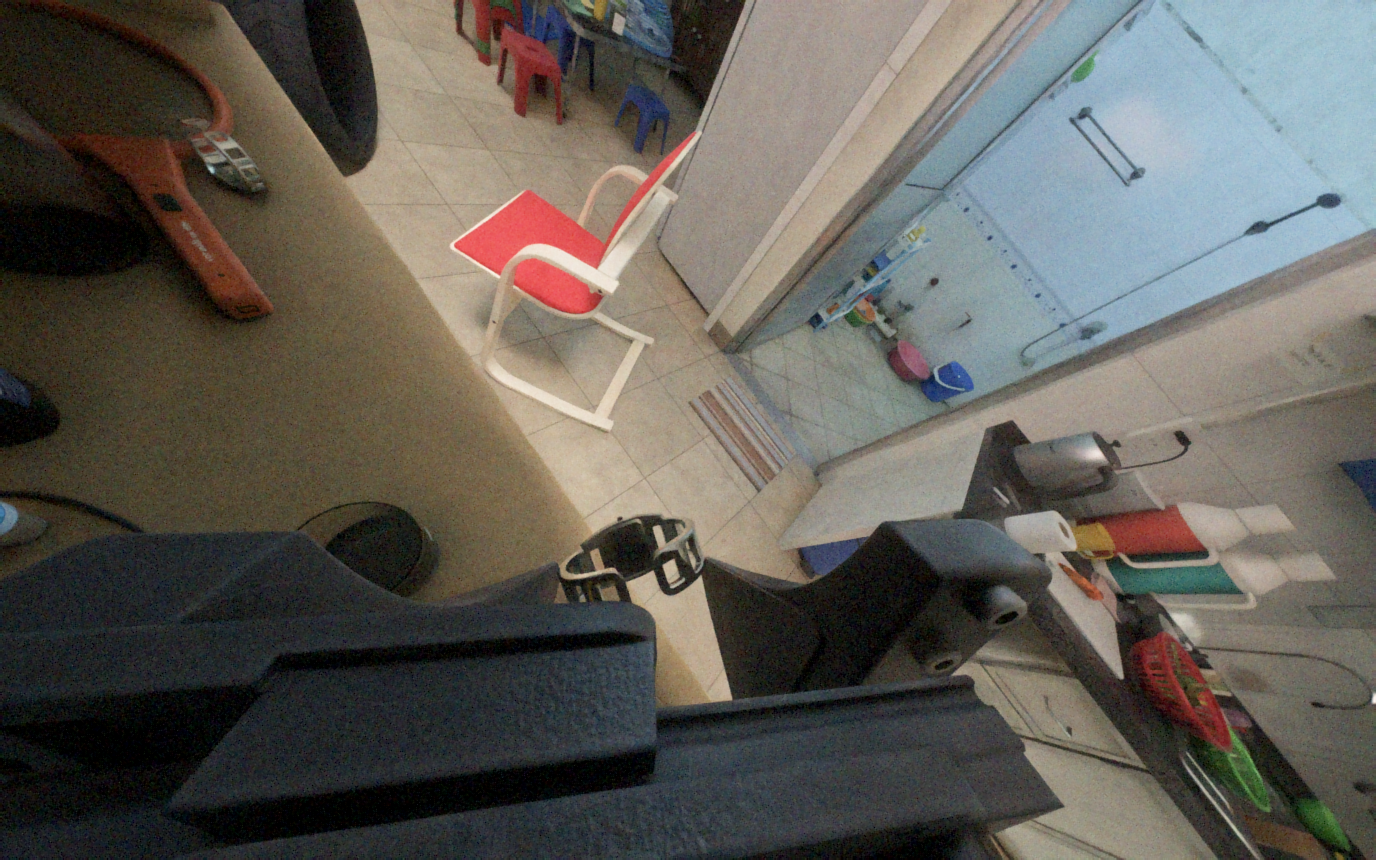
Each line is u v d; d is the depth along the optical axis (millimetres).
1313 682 981
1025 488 1047
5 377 235
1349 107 1569
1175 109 1841
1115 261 2205
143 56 386
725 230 1667
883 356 3005
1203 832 839
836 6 1058
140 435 272
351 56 1301
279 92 446
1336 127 1605
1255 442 859
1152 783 889
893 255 2995
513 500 382
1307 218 1739
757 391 1966
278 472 301
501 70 1946
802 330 2505
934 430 1382
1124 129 1969
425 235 1364
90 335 281
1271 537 912
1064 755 1028
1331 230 1713
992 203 2453
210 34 434
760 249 1511
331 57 1291
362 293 395
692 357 1821
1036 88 1254
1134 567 1032
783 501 1710
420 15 1896
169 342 302
